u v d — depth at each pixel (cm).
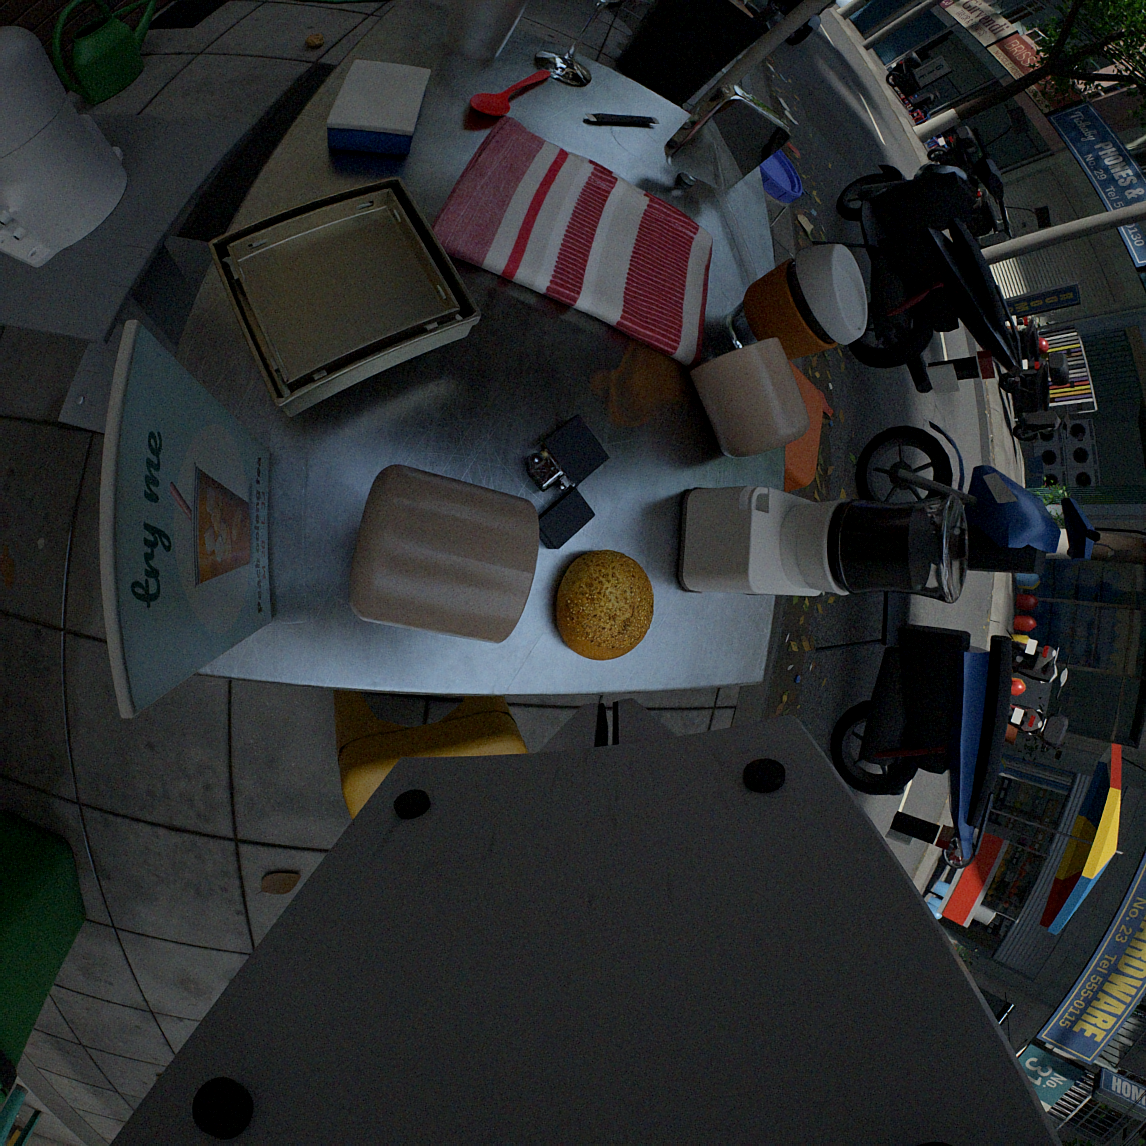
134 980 43.9
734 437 28.6
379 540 15.7
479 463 25.2
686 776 5.5
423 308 19.0
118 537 6.4
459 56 20.3
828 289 22.3
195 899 55.8
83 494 46.8
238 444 14.4
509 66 22.3
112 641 6.3
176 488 9.3
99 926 42.4
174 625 9.2
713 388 27.7
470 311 19.2
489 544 17.7
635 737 10.5
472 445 24.9
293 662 21.2
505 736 50.9
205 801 58.9
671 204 30.5
